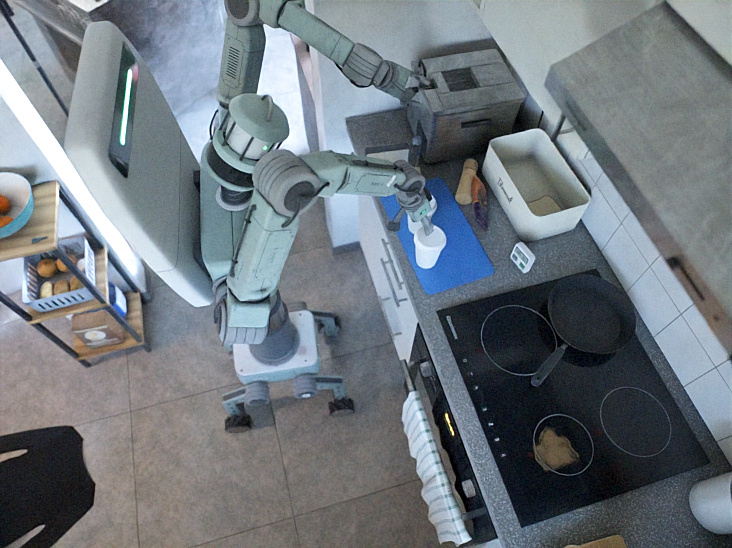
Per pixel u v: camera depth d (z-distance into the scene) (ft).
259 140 3.477
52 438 7.227
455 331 4.787
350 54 3.837
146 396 7.554
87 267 6.451
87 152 2.746
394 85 4.032
